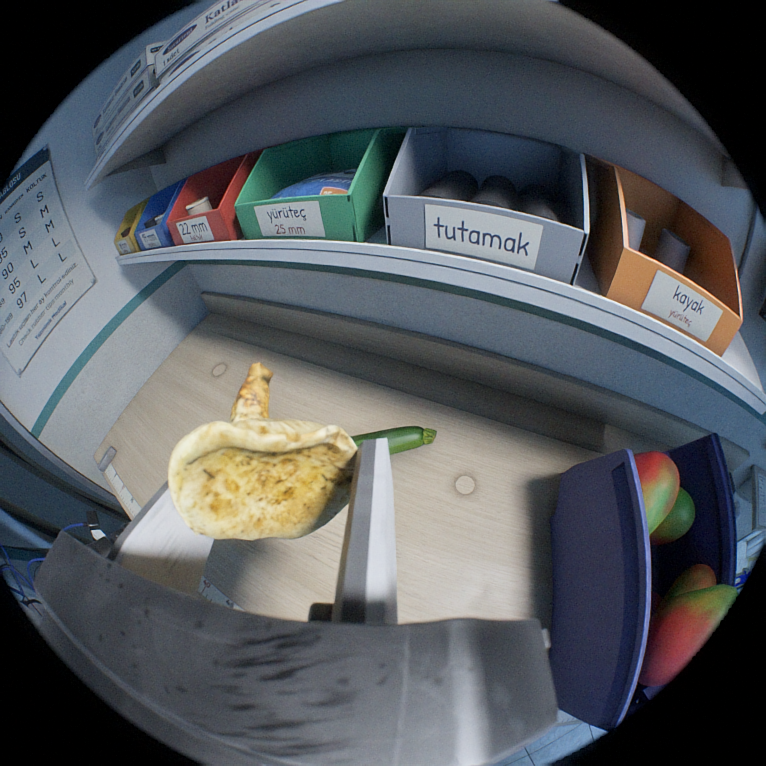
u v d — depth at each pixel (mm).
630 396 354
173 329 661
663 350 122
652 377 306
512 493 364
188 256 278
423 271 180
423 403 478
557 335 361
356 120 240
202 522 70
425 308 444
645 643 71
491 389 481
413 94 193
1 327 168
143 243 317
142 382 603
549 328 361
